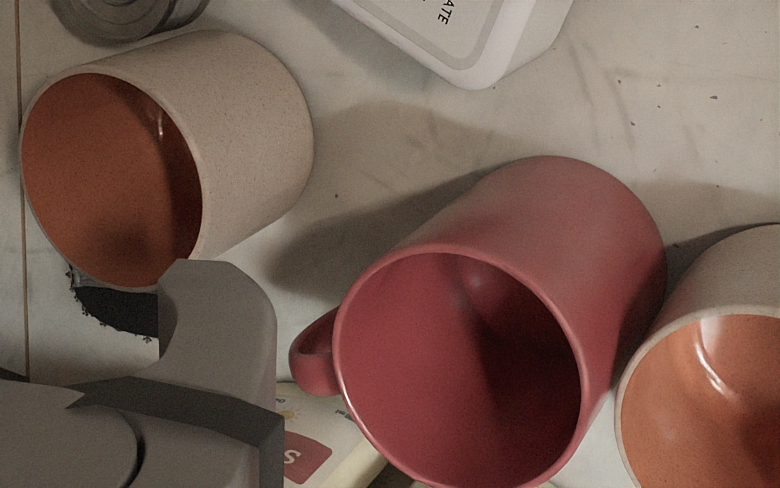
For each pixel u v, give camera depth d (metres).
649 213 0.393
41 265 0.530
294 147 0.420
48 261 0.527
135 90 0.454
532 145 0.406
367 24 0.367
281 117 0.414
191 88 0.382
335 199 0.449
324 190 0.449
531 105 0.401
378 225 0.444
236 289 0.234
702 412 0.396
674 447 0.368
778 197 0.375
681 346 0.401
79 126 0.429
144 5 0.425
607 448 0.433
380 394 0.369
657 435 0.364
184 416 0.177
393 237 0.443
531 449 0.362
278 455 0.182
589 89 0.390
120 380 0.187
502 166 0.406
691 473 0.364
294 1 0.427
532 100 0.400
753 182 0.376
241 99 0.398
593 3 0.380
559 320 0.314
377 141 0.432
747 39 0.362
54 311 0.536
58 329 0.539
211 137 0.377
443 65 0.349
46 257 0.527
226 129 0.385
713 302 0.317
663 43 0.374
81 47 0.478
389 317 0.382
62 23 0.478
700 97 0.375
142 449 0.178
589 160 0.398
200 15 0.447
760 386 0.398
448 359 0.406
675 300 0.342
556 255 0.332
